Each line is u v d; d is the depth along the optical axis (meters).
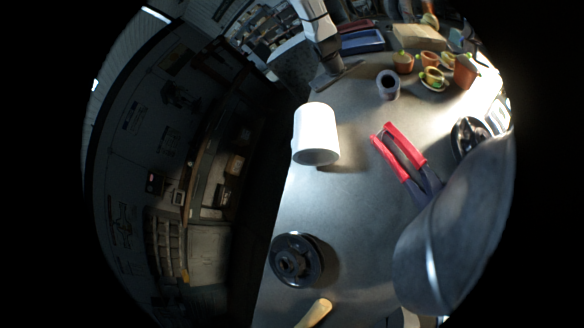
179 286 0.600
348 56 0.324
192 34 0.878
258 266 1.168
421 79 0.154
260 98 2.399
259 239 1.314
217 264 1.199
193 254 0.944
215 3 1.511
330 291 0.140
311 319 0.104
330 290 0.142
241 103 2.055
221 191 1.430
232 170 1.526
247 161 1.606
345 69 0.291
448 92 0.113
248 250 1.348
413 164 0.142
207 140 1.072
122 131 0.445
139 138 0.710
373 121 0.216
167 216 0.919
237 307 1.006
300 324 0.103
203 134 1.184
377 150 0.190
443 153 0.117
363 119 0.230
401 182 0.144
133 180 0.632
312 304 0.139
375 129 0.209
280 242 0.207
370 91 0.239
